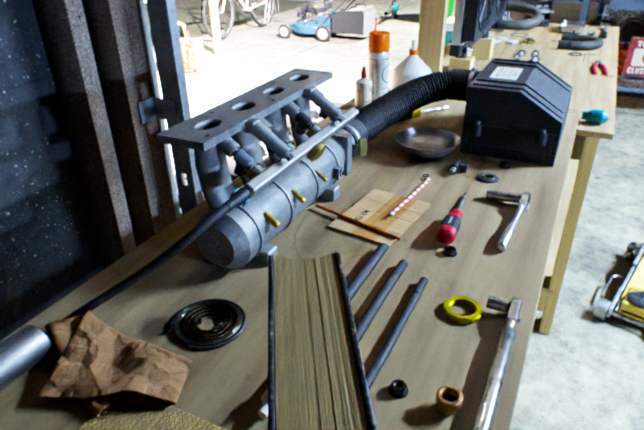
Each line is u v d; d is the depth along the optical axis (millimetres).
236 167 788
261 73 5303
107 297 729
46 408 622
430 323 739
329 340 351
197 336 721
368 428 293
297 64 5601
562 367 1812
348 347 347
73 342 684
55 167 1138
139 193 1294
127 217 1237
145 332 733
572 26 2894
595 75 2063
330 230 963
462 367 667
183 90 1194
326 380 321
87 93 1065
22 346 652
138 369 644
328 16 6509
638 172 3150
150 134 1252
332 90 4742
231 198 718
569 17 5195
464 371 661
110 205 1194
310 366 331
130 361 664
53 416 611
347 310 375
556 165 1193
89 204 1228
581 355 1859
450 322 740
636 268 2128
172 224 992
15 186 1063
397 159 1237
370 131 1221
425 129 1308
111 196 1180
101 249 1289
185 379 645
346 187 1114
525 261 867
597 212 2740
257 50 6225
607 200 2852
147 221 1329
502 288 805
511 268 850
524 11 2374
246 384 648
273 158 967
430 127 1306
